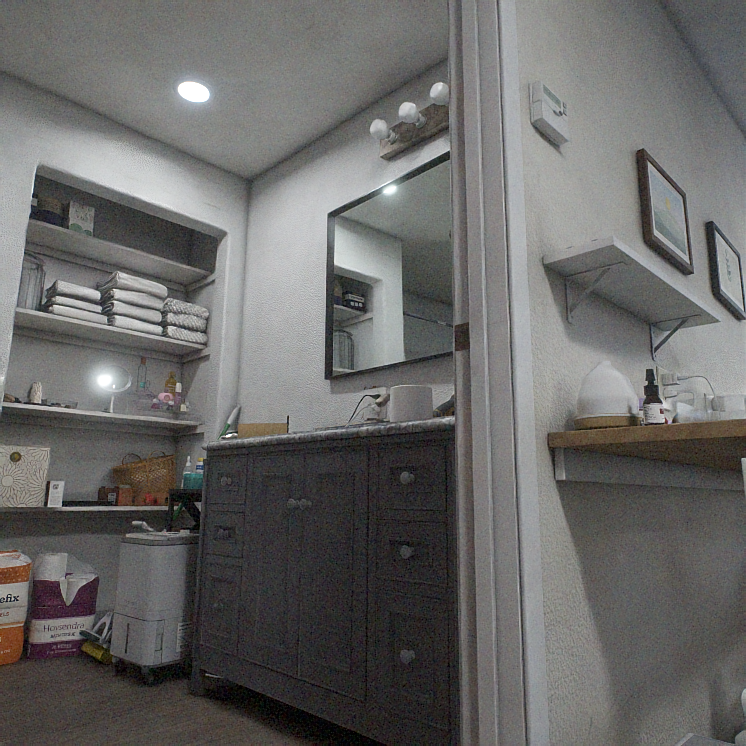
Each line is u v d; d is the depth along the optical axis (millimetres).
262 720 1820
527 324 1094
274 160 3187
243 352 3171
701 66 2459
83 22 2266
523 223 1138
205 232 3265
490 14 1213
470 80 1208
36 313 2743
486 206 1142
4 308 2414
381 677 1477
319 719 1834
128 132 2910
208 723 1792
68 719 1811
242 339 3198
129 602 2247
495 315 1088
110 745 1628
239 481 2052
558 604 1058
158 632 2161
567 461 1110
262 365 3024
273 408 2899
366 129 2726
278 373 2915
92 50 2409
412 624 1444
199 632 2082
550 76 1355
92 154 2766
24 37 2344
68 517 2965
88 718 1820
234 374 3150
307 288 2855
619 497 1304
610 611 1197
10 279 2445
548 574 1048
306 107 2748
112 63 2480
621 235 1536
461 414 1107
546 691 970
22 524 2833
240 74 2537
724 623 1690
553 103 1280
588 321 1316
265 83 2591
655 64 1984
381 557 1539
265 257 3164
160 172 3004
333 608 1643
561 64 1410
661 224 1725
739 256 2373
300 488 1814
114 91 2653
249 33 2310
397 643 1467
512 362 1053
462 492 1078
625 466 1296
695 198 2110
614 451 1181
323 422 2617
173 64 2482
